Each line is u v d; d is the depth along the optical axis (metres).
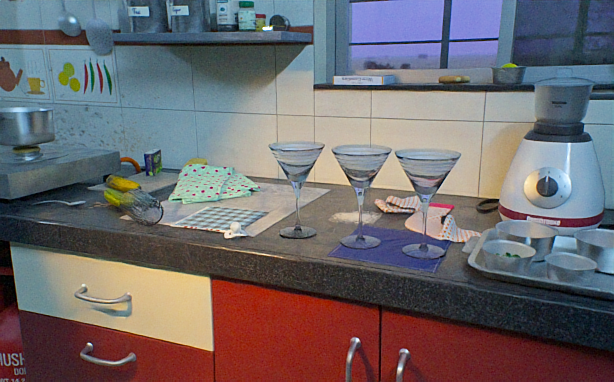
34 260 1.338
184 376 1.223
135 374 1.284
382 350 1.003
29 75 1.997
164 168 1.850
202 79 1.707
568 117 1.126
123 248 1.187
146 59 1.777
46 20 1.907
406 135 1.479
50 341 1.378
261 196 1.459
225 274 1.090
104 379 1.330
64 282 1.314
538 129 1.166
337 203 1.391
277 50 1.580
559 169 1.109
